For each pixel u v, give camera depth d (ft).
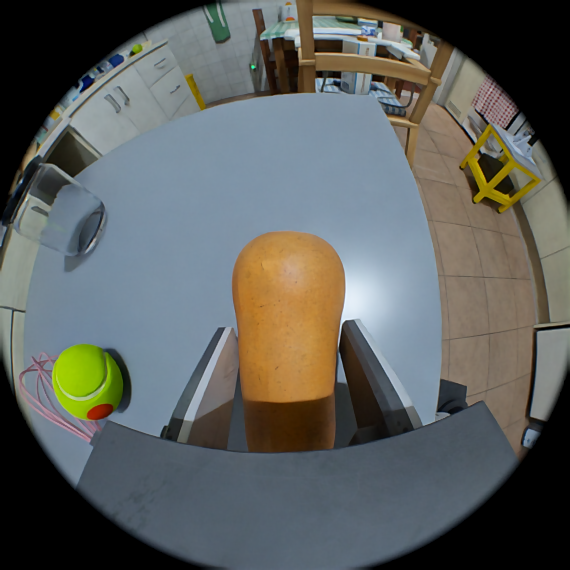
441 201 2.964
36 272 0.681
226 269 0.456
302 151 0.518
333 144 0.514
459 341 2.399
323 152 0.509
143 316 0.460
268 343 0.245
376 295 0.401
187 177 0.556
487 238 2.671
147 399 0.406
